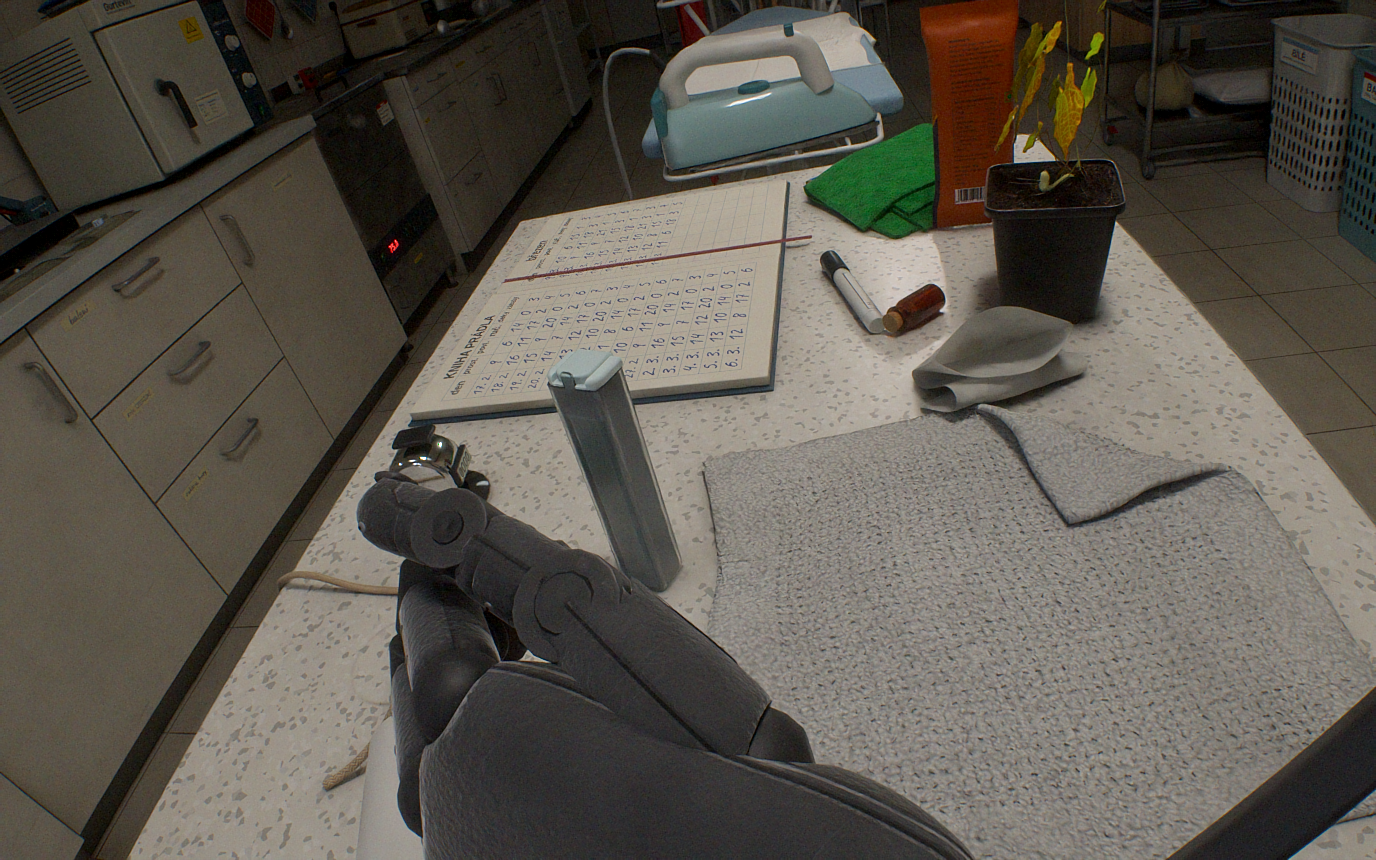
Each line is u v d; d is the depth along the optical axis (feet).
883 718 1.080
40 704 4.054
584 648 0.460
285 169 6.908
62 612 4.305
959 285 2.030
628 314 2.228
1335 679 0.946
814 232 2.500
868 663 1.162
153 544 5.069
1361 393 5.258
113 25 5.439
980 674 1.105
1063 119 1.505
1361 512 1.166
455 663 0.473
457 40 10.730
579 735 0.420
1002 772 0.978
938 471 1.461
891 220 2.386
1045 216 1.606
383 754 1.008
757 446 1.662
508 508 1.675
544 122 14.309
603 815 0.396
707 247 2.520
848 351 1.887
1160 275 1.866
